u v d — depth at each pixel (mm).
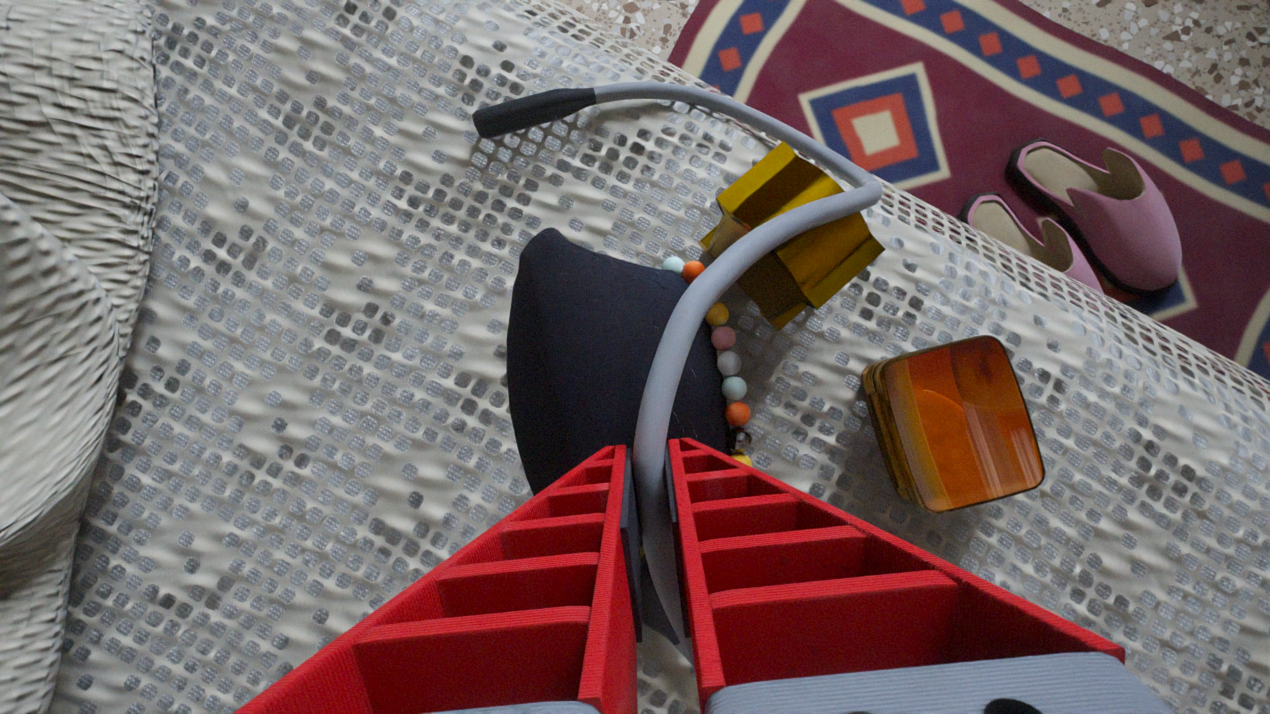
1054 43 767
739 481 89
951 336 207
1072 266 663
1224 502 201
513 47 214
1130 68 762
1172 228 687
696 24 783
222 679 207
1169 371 217
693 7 789
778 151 158
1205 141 750
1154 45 768
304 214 209
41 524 172
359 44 212
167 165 212
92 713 207
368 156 218
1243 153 748
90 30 198
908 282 201
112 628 202
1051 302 206
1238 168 746
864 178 170
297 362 215
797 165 156
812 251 151
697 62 777
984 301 212
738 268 112
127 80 200
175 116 223
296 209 209
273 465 212
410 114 210
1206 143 750
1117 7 773
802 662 58
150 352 217
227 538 210
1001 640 53
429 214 217
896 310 209
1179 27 769
